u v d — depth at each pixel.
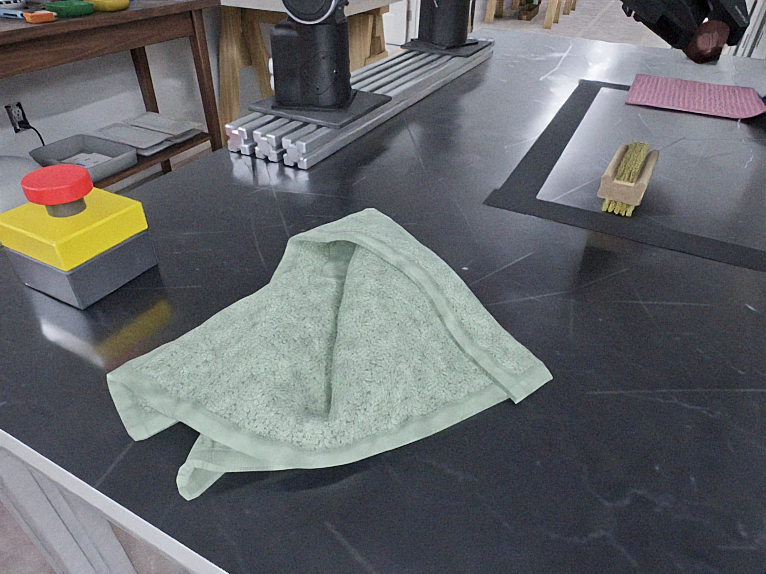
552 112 0.733
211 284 0.379
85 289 0.347
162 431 0.272
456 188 0.522
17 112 1.806
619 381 0.309
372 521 0.235
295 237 0.396
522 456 0.265
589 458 0.265
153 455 0.260
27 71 1.404
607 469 0.260
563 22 6.165
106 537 0.527
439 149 0.607
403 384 0.279
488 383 0.300
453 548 0.225
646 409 0.292
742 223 0.476
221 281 0.382
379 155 0.587
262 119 0.586
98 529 0.513
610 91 0.830
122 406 0.277
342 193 0.506
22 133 1.846
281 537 0.228
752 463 0.265
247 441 0.247
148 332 0.334
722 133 0.678
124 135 1.936
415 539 0.228
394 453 0.264
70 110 1.981
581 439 0.274
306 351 0.296
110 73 2.087
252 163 0.560
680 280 0.398
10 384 0.296
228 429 0.252
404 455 0.263
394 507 0.240
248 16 2.392
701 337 0.344
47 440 0.265
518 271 0.403
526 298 0.374
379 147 0.607
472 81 0.858
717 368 0.321
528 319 0.355
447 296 0.329
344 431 0.246
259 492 0.245
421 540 0.228
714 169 0.579
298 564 0.218
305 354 0.294
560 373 0.314
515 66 0.951
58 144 1.864
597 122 0.702
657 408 0.293
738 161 0.600
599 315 0.360
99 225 0.342
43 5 1.549
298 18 0.538
